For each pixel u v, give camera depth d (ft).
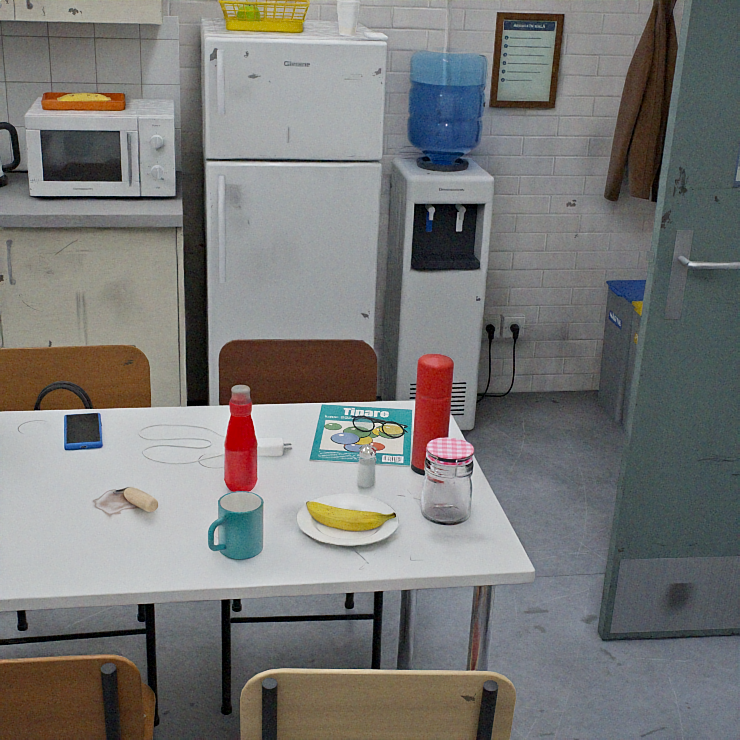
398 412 8.448
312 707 5.360
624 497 9.491
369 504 7.045
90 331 12.012
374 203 11.803
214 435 7.989
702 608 10.023
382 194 13.914
